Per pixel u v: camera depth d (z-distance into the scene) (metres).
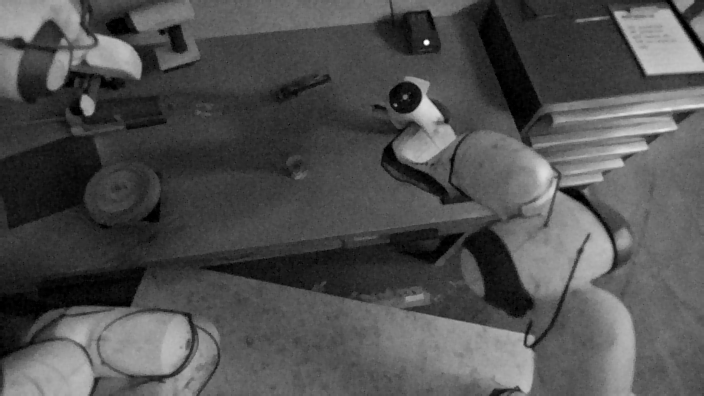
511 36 1.108
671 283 1.783
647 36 1.130
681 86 1.054
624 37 1.127
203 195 0.949
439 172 0.602
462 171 0.538
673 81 1.061
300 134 1.031
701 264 1.826
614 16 1.164
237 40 1.174
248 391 0.861
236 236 0.905
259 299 0.949
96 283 1.732
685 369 1.624
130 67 0.625
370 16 1.197
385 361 0.894
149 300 0.942
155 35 1.142
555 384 0.439
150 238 0.899
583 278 0.429
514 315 0.455
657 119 1.177
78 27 0.521
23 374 0.399
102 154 0.993
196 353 0.802
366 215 0.934
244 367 0.882
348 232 0.915
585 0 1.197
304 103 1.076
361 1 1.140
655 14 1.172
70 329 0.523
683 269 1.813
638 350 1.654
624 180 2.015
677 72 1.072
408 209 0.943
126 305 1.694
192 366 0.803
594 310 0.397
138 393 0.847
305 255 1.808
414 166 0.679
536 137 1.161
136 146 1.005
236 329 0.918
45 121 0.992
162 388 0.784
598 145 1.294
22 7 0.411
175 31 0.982
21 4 0.409
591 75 1.064
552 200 0.449
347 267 1.787
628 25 1.148
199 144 1.012
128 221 0.851
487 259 0.434
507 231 0.451
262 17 1.141
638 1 1.201
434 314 1.704
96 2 1.016
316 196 0.954
